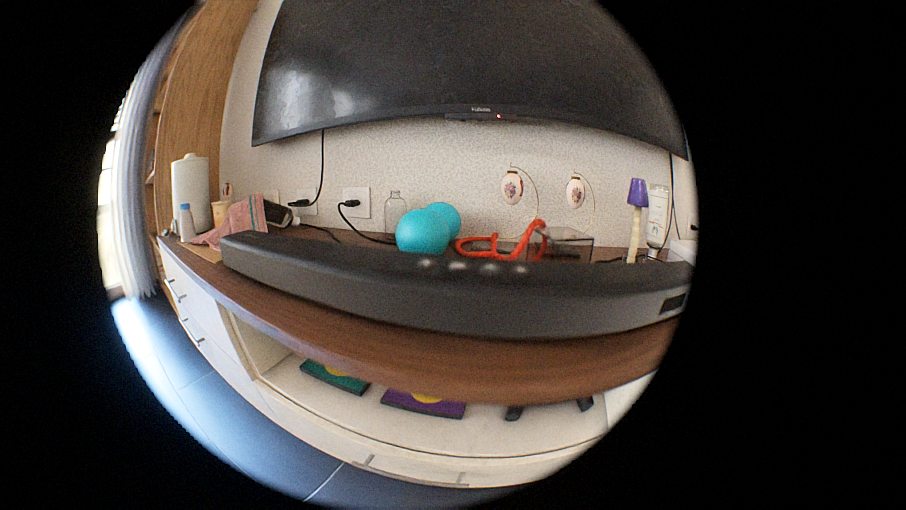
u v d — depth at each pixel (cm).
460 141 52.4
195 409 28.7
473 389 13.3
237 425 33.0
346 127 62.4
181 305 48.1
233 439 25.9
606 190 39.8
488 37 37.4
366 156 61.7
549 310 15.6
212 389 43.4
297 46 55.8
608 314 13.2
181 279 38.3
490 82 40.3
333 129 64.1
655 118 22.2
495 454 16.2
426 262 22.7
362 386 32.8
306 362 37.5
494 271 19.9
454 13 38.3
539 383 11.9
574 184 36.6
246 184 83.9
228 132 86.4
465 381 14.1
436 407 27.6
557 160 44.3
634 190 19.3
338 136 63.8
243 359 31.0
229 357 33.2
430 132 54.5
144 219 89.4
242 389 38.7
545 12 28.7
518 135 47.0
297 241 31.4
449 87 43.7
